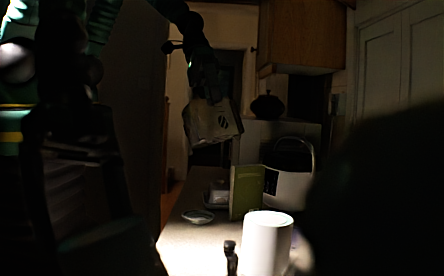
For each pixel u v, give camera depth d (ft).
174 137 18.208
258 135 4.661
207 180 5.276
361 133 0.406
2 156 2.468
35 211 1.001
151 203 9.356
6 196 2.472
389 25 3.207
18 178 2.480
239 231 3.258
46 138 1.091
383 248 0.286
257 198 3.655
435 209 0.256
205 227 3.312
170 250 2.729
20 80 2.212
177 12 3.018
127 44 8.976
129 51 8.996
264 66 5.158
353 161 0.372
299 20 4.483
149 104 9.144
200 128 2.521
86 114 1.200
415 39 2.736
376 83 3.622
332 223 0.360
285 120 5.020
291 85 6.398
